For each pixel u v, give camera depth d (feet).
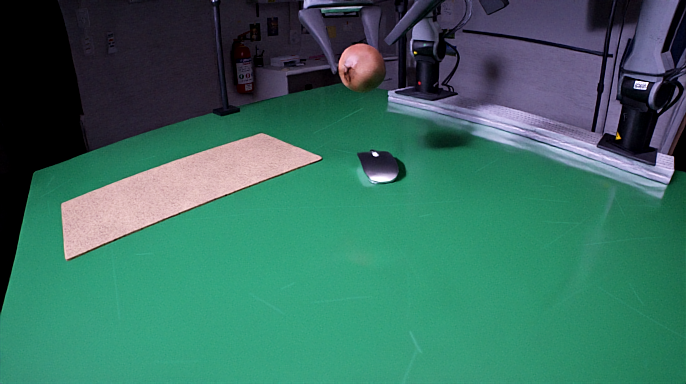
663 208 1.460
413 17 1.444
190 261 1.271
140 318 0.996
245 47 7.905
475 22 9.187
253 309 1.060
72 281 1.125
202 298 1.097
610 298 0.978
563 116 8.270
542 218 1.453
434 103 2.937
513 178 1.814
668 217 1.383
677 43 5.584
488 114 2.590
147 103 7.170
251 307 1.068
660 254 1.145
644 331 0.840
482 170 1.910
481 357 0.862
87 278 1.148
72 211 1.600
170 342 0.922
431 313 1.026
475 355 0.871
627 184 1.717
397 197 1.667
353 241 1.372
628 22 6.153
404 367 0.859
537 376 0.776
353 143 2.319
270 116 2.979
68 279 1.133
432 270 1.202
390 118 2.809
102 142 6.708
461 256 1.260
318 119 2.834
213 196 1.706
